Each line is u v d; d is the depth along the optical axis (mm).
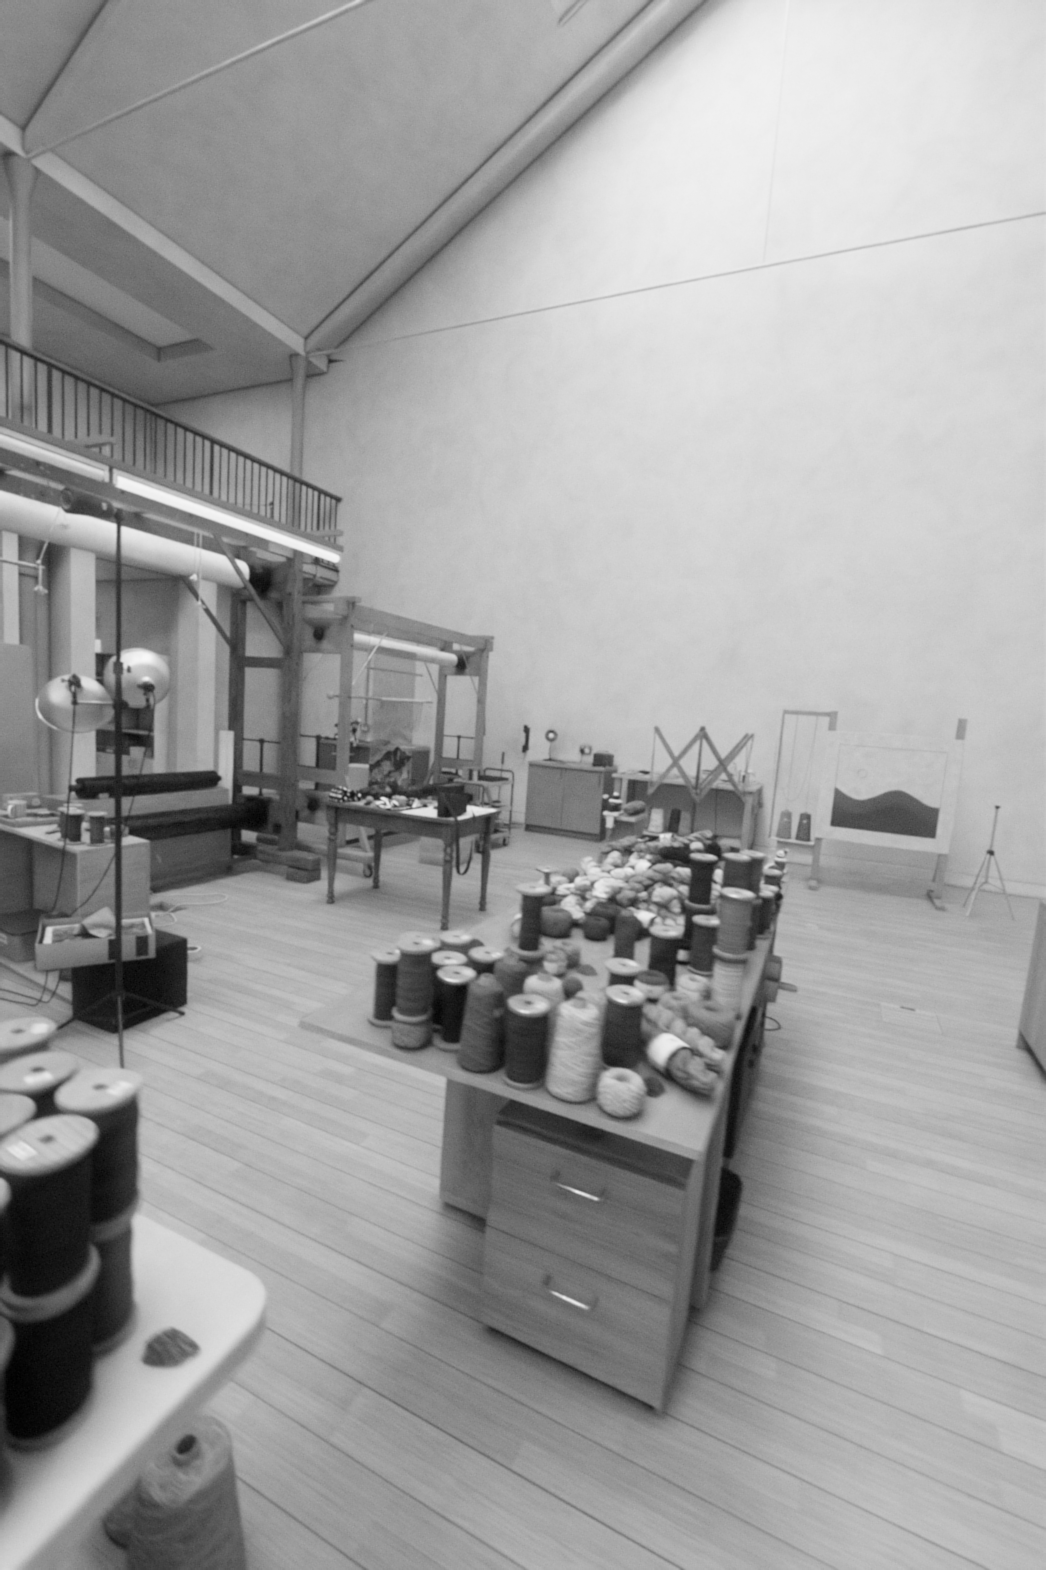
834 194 6979
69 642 6990
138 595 8973
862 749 6377
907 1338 1661
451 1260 1804
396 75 6861
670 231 7688
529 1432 1382
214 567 4844
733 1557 1193
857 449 7077
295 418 9503
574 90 7550
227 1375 759
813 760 7492
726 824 7943
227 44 6102
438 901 5154
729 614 7746
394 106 7120
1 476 3893
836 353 7088
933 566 6874
